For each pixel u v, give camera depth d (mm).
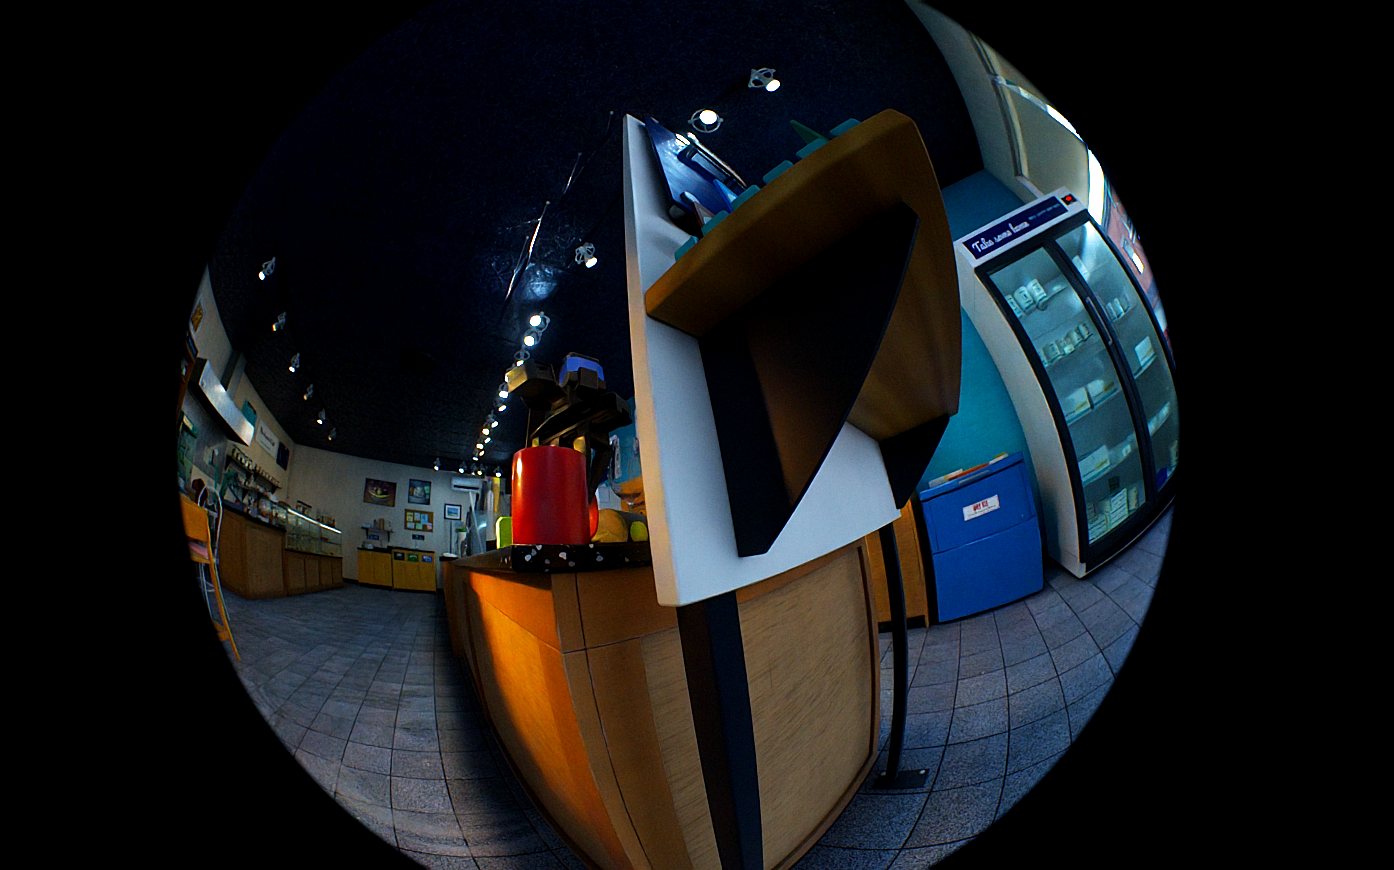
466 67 510
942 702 490
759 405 172
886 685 789
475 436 5239
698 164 463
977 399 1512
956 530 1152
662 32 648
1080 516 483
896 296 118
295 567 1503
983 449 1450
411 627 2041
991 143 675
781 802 212
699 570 144
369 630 1488
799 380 154
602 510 410
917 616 1227
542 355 3545
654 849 97
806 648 374
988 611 887
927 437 502
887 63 561
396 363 2896
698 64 908
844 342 137
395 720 493
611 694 181
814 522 244
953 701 457
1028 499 844
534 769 321
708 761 128
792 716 302
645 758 164
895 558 501
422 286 2092
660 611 242
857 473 385
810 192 112
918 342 242
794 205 120
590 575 216
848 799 273
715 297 182
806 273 156
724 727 131
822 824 203
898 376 307
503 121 1048
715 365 202
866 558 625
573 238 2166
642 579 244
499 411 4579
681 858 95
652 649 233
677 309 188
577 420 394
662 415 167
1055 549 757
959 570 1083
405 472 5922
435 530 6029
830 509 277
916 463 514
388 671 913
